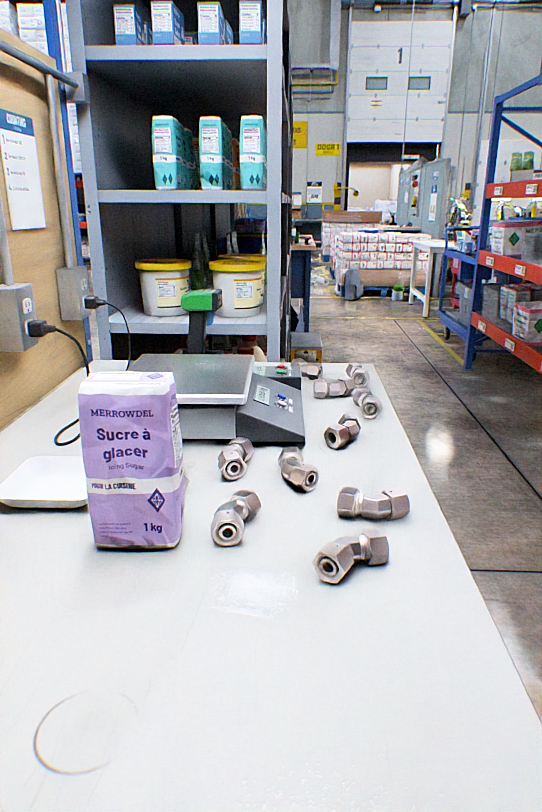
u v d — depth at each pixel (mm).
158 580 653
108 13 1621
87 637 567
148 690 506
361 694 502
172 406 679
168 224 2420
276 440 998
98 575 661
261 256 1885
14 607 608
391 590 637
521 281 5975
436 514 793
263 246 2277
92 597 624
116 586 642
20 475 865
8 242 1096
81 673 524
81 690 505
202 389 993
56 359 1326
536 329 3456
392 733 466
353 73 15614
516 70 15516
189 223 2892
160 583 648
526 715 482
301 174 16574
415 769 436
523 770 436
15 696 499
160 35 1412
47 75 1201
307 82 15798
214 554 701
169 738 460
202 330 1410
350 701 495
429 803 411
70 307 1334
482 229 4274
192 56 1371
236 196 1471
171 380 679
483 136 16072
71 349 1414
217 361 1163
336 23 14979
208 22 1409
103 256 1612
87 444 656
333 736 463
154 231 2184
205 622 588
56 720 476
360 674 524
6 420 1100
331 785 424
